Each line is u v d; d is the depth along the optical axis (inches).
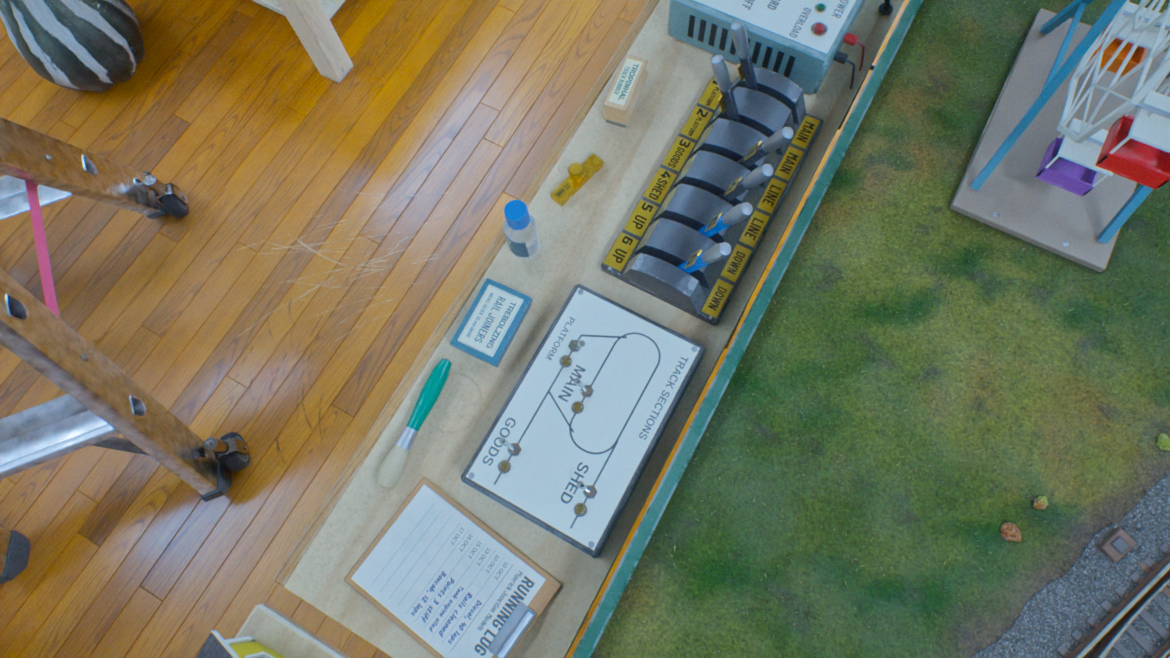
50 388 59.93
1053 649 20.73
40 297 62.66
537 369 24.86
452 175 65.21
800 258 25.20
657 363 24.78
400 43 70.19
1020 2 28.39
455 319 27.06
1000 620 21.25
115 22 64.86
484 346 25.85
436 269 62.24
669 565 22.05
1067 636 20.82
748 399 23.64
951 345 23.99
